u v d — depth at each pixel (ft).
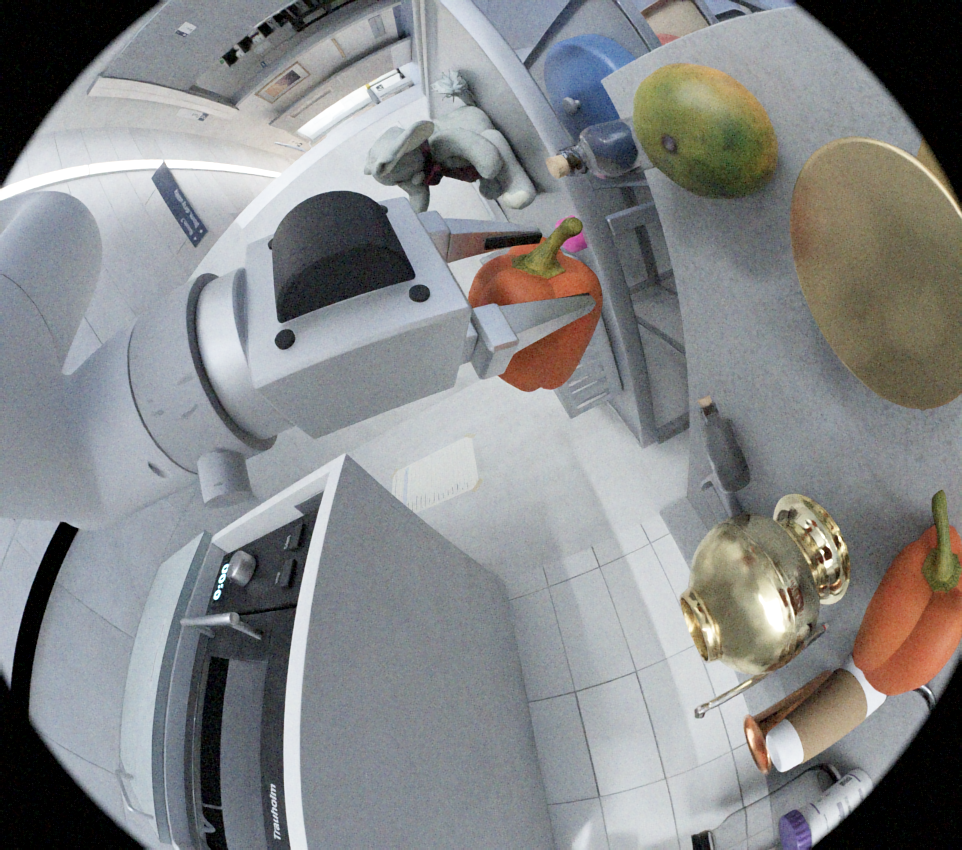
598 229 0.908
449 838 0.323
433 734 0.629
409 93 1.649
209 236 4.955
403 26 4.263
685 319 0.838
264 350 0.232
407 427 3.839
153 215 3.074
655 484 1.776
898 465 0.172
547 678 1.277
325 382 0.276
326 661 0.532
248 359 0.230
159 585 1.229
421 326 0.267
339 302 0.257
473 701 0.886
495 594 1.600
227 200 5.766
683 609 0.690
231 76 3.342
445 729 0.681
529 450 2.558
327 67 5.145
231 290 0.222
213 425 0.234
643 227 2.401
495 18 2.177
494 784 0.626
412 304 0.267
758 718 0.366
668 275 2.788
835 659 0.285
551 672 1.293
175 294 0.201
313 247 0.201
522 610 1.641
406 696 0.661
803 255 0.210
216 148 5.157
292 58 3.543
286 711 0.392
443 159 1.078
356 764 0.381
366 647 0.664
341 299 0.256
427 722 0.648
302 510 0.999
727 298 0.577
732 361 0.684
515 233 0.429
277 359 0.232
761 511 0.760
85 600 1.037
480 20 0.358
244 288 0.252
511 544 2.028
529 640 1.485
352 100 11.036
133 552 2.036
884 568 0.187
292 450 4.054
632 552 1.557
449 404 3.712
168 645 0.693
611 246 0.949
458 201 2.459
